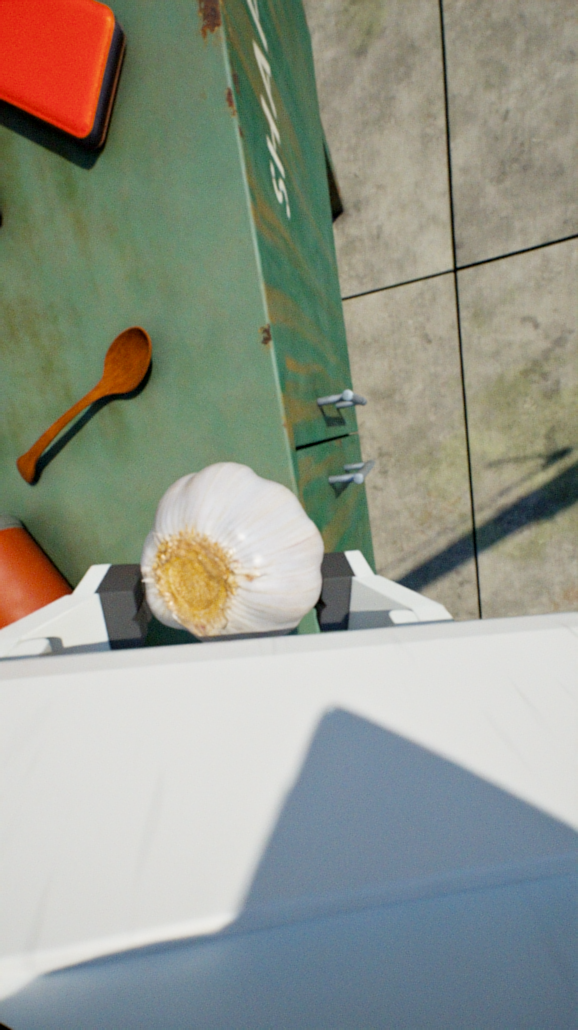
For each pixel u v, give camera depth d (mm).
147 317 308
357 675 61
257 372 295
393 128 1077
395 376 1214
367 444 1283
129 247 299
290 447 304
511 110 1008
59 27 260
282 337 346
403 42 1033
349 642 69
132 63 270
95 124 273
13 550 344
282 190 396
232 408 307
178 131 272
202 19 254
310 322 464
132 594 98
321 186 645
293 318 389
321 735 52
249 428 307
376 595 99
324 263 603
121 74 273
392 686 59
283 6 483
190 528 88
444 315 1143
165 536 90
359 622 107
